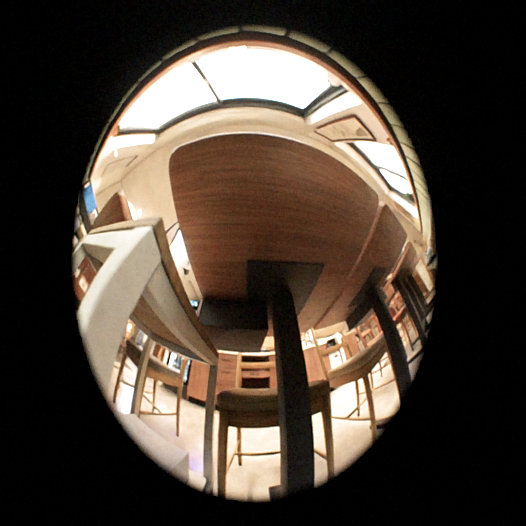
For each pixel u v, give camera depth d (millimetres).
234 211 198
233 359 1545
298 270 276
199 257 257
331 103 303
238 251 250
